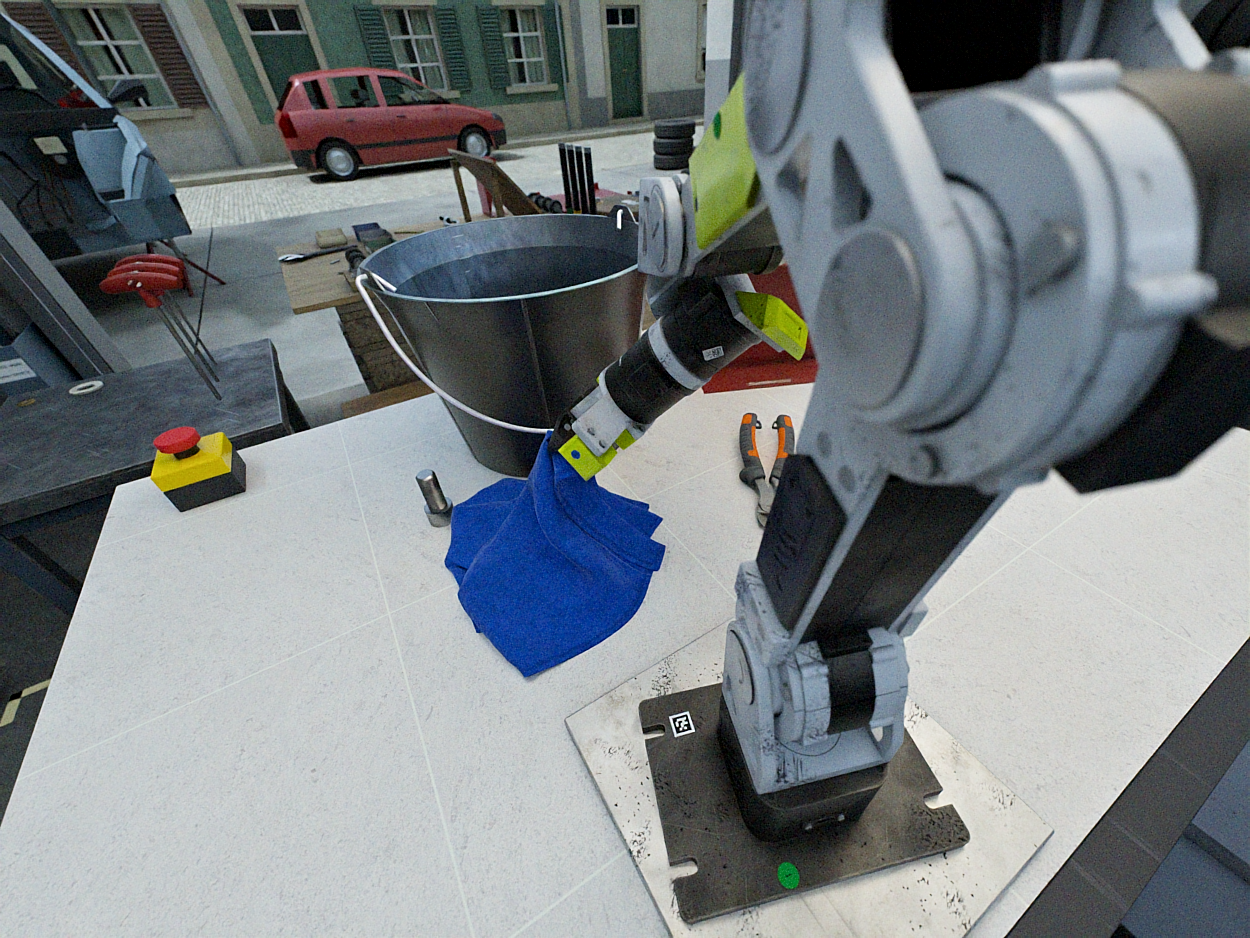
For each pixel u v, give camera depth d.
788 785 0.267
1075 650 0.408
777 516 0.195
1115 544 0.491
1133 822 0.320
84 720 0.402
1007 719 0.369
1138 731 0.359
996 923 0.284
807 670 0.220
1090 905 0.291
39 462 0.712
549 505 0.448
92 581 0.517
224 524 0.575
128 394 0.862
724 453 0.635
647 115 13.956
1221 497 0.534
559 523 0.455
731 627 0.263
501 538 0.486
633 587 0.472
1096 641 0.413
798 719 0.225
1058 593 0.451
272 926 0.298
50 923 0.305
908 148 0.092
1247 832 0.942
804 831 0.297
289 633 0.456
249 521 0.577
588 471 0.338
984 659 0.405
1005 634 0.422
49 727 0.399
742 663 0.248
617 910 0.296
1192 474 0.564
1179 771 0.341
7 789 1.140
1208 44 3.928
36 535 1.797
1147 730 0.359
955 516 0.161
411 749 0.372
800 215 0.136
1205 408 0.082
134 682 0.426
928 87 0.153
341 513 0.580
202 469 0.582
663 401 0.362
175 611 0.482
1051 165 0.075
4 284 1.596
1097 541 0.495
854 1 0.097
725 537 0.522
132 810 0.350
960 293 0.086
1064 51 0.119
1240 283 0.076
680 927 0.279
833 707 0.224
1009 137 0.081
